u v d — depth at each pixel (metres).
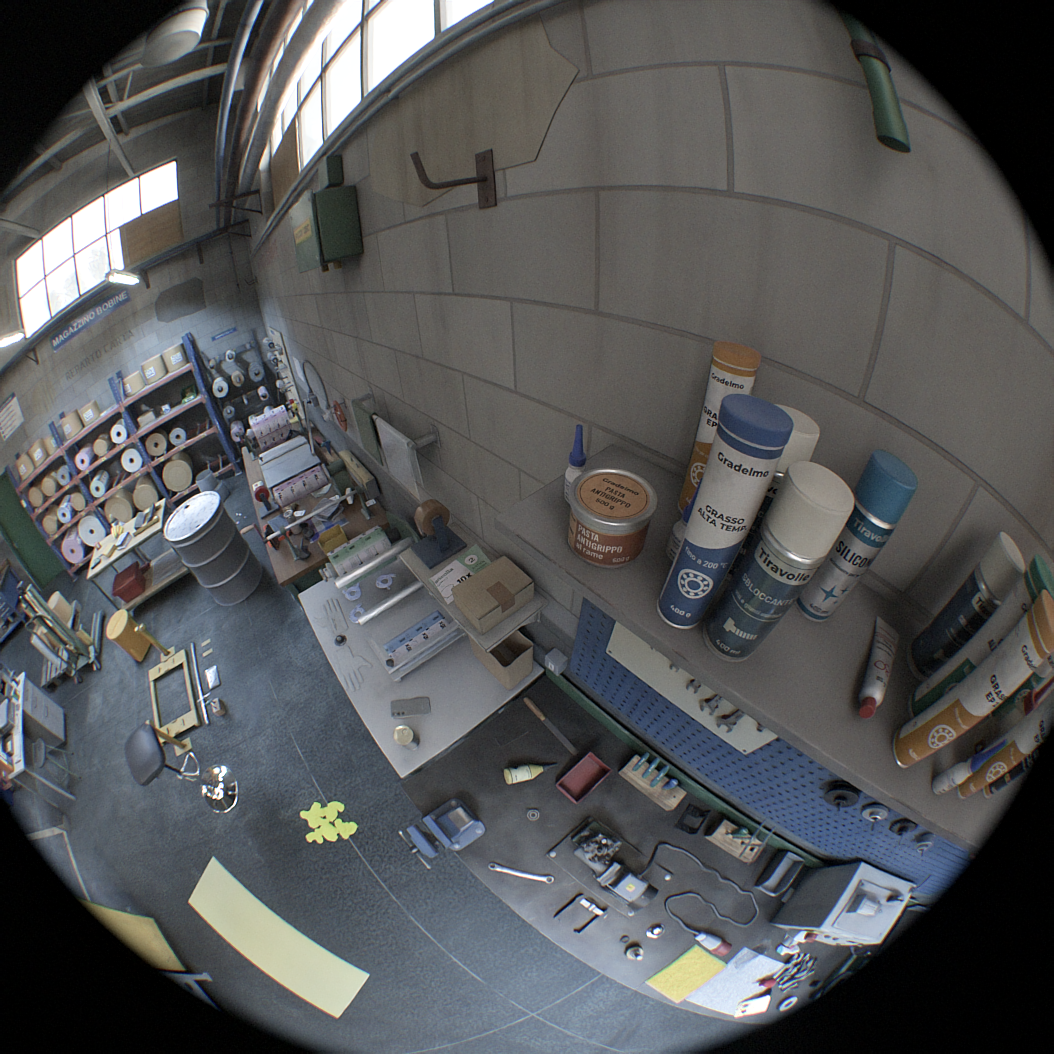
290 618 2.575
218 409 4.215
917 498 0.244
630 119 0.287
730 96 0.179
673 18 0.119
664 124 0.264
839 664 0.265
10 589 1.476
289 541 1.862
